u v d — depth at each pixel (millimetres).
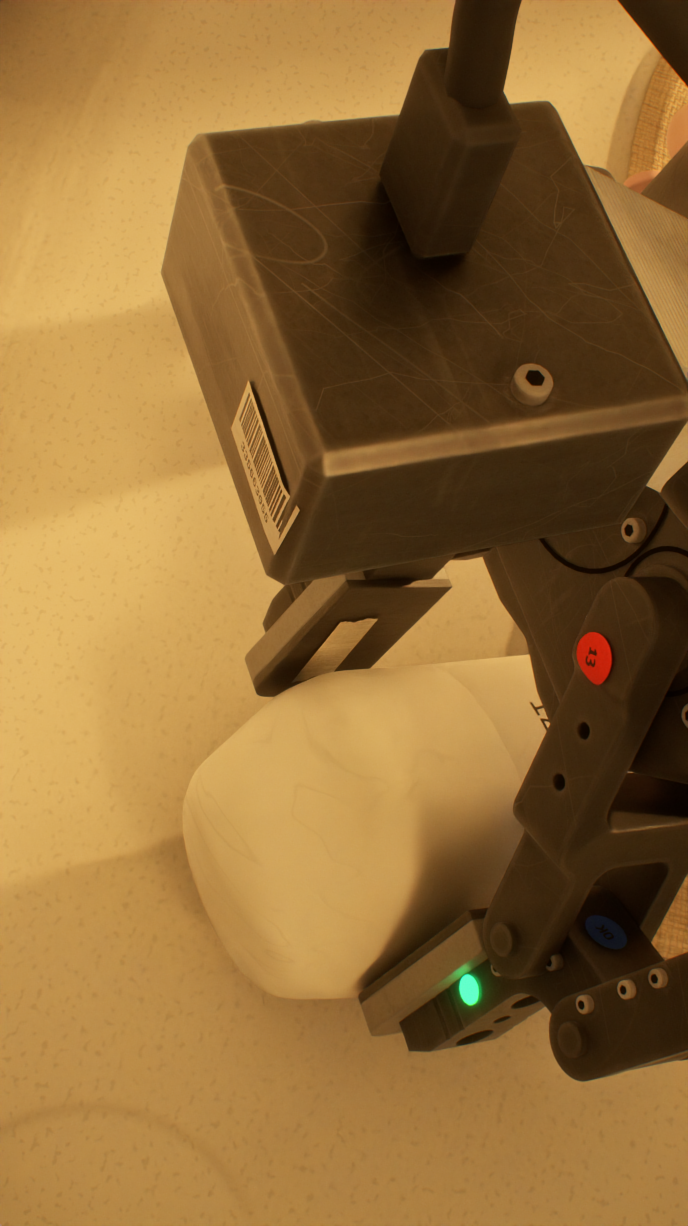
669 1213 339
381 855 307
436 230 185
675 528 256
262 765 315
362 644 339
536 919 278
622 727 256
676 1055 261
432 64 178
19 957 354
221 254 188
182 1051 348
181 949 355
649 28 157
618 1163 342
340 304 185
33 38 434
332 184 192
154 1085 346
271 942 311
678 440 213
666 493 225
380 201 192
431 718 319
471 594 384
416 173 184
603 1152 343
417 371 182
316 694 323
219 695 375
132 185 419
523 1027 351
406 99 183
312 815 308
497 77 173
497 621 382
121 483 392
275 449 183
